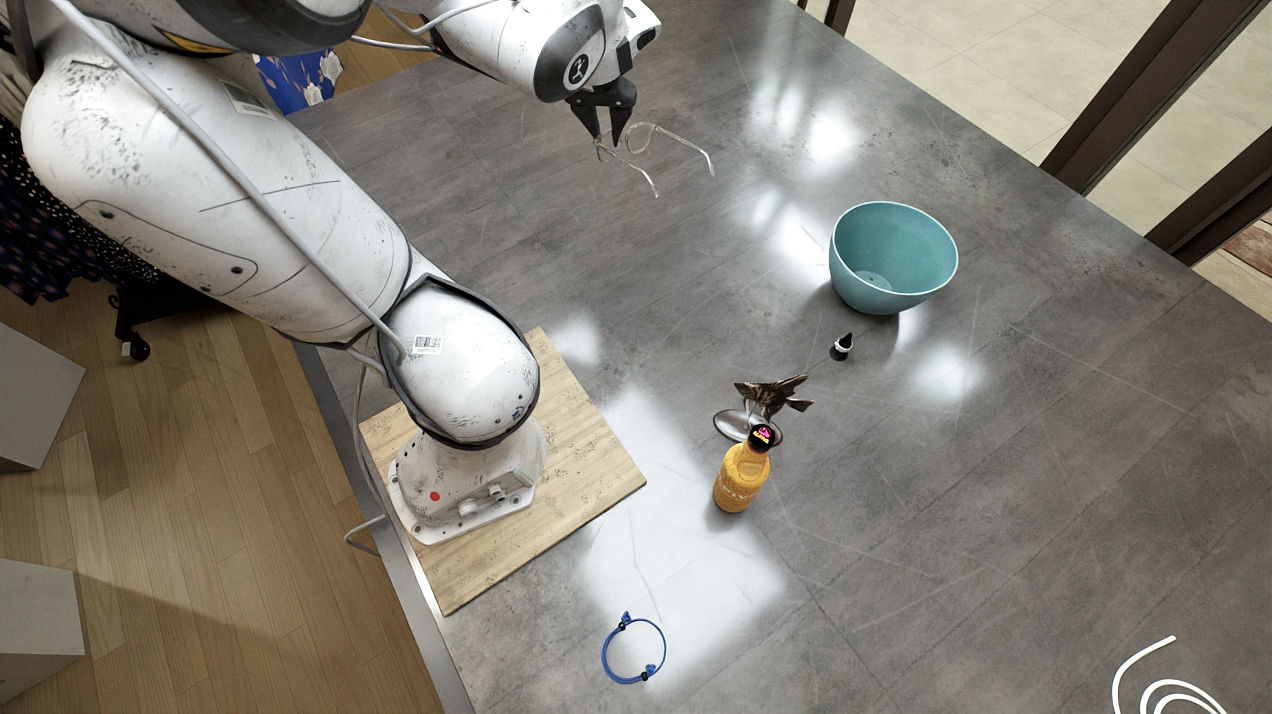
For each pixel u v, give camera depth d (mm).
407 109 1213
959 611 702
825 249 995
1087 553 733
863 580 722
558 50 561
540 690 669
